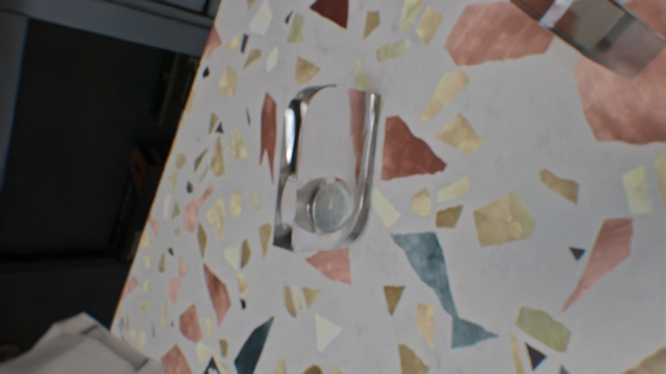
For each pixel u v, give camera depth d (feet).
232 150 1.495
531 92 0.804
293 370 1.242
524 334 0.800
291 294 1.257
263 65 1.384
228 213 1.501
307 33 1.242
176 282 1.751
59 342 0.187
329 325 1.147
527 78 0.809
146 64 4.145
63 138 4.143
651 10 0.680
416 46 0.983
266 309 1.337
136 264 2.032
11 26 1.867
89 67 3.913
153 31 2.145
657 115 0.671
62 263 4.651
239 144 1.466
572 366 0.743
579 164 0.744
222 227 1.525
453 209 0.907
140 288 1.993
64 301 5.191
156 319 1.868
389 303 1.014
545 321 0.775
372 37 1.073
